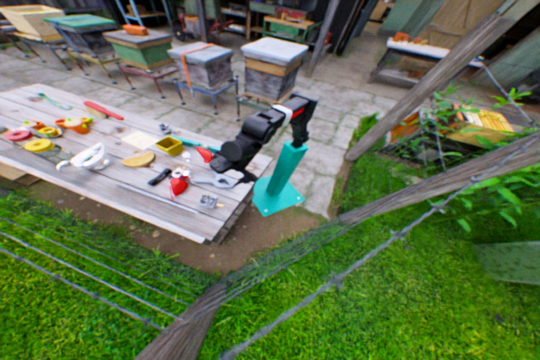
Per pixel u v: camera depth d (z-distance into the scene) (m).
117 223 1.326
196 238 0.517
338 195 1.724
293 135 0.831
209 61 1.803
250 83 1.824
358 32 6.233
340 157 2.092
